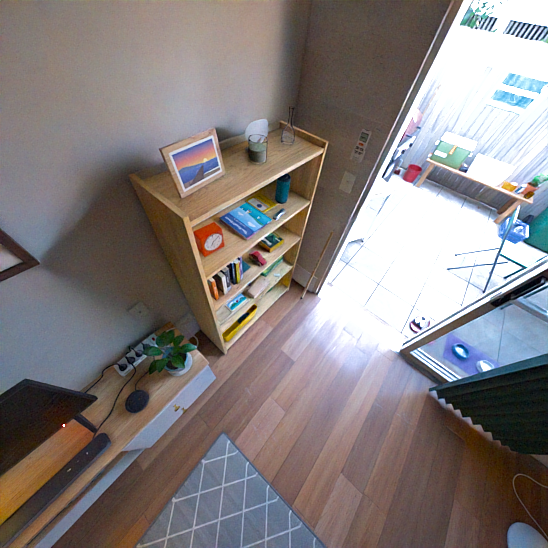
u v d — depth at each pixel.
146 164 0.806
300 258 2.063
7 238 0.611
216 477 1.361
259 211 1.228
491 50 2.744
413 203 3.450
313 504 1.339
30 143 0.561
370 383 1.789
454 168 3.343
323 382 1.757
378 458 1.505
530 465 1.570
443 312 2.278
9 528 0.828
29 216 0.639
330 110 1.156
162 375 1.234
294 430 1.550
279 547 1.220
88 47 0.546
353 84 1.027
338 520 1.310
